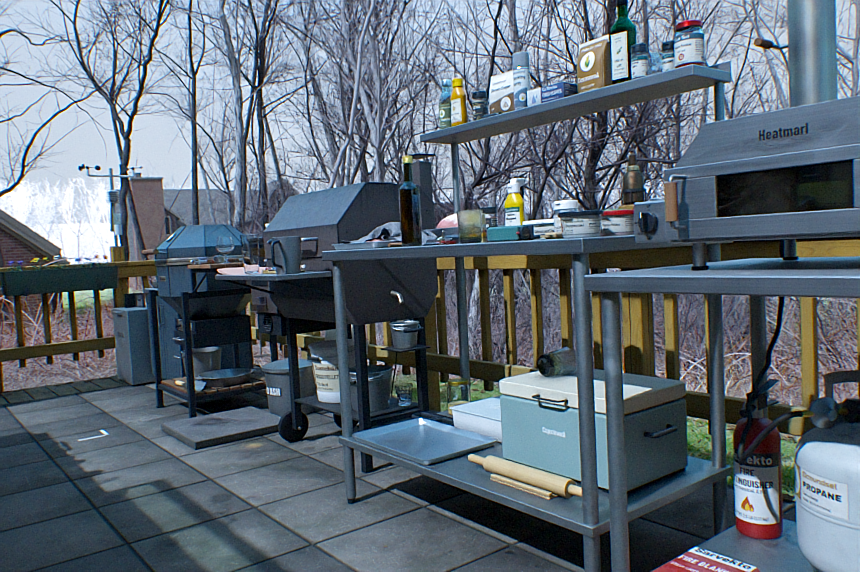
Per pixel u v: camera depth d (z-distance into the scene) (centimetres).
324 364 312.0
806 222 121.0
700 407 251.6
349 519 233.2
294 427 328.0
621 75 203.8
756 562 163.3
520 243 167.7
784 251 169.9
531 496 180.0
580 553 199.6
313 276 266.5
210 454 318.8
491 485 189.7
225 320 402.7
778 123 125.5
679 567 154.4
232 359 468.1
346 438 244.6
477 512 233.8
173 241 391.5
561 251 157.8
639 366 275.5
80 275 511.5
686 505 230.5
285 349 370.0
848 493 136.4
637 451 178.4
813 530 144.0
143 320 504.0
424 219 295.1
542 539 210.2
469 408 245.4
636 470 178.2
